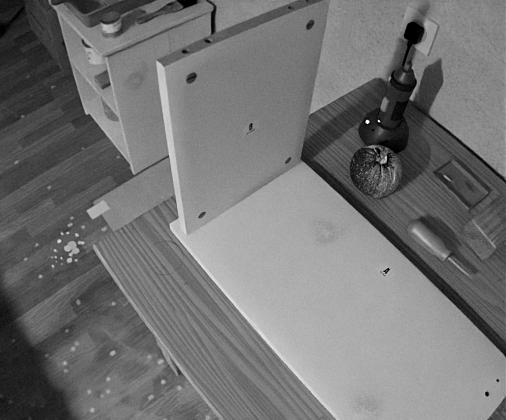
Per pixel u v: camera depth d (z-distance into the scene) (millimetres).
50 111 1990
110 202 1734
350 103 1007
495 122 880
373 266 769
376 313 723
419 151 942
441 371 672
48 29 1961
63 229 1659
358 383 659
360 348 690
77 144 1886
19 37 2317
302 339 694
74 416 1295
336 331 703
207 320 721
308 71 674
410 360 681
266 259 766
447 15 829
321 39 636
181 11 1414
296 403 656
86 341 1435
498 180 915
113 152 1870
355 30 1058
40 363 1377
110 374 1382
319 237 794
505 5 709
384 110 876
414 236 806
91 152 1865
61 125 1943
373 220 841
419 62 960
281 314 715
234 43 525
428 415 633
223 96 584
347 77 1177
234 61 549
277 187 847
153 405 1340
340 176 892
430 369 673
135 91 1501
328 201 836
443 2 818
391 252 785
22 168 1804
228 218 805
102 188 1769
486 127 907
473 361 681
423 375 668
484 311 749
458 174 910
